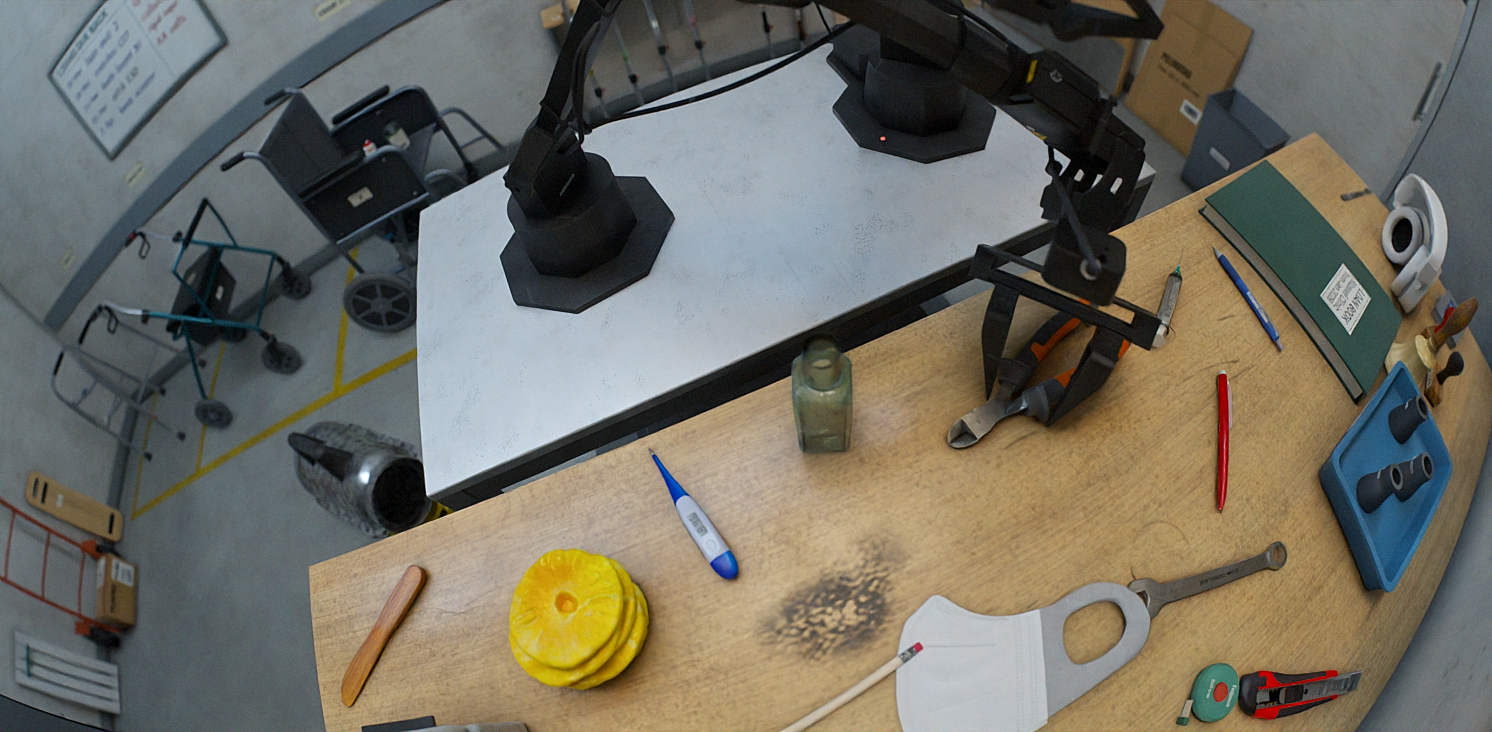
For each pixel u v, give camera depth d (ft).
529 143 1.488
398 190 4.907
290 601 4.437
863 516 1.274
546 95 1.363
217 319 5.383
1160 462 1.158
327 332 6.543
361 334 6.336
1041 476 1.226
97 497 5.314
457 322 1.943
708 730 1.064
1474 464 0.614
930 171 1.913
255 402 6.176
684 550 1.310
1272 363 1.188
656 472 1.435
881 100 1.956
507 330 1.867
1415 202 1.208
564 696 1.149
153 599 4.643
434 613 1.308
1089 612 1.023
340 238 5.037
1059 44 6.771
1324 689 0.637
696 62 7.459
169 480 5.802
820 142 2.099
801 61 2.475
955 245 1.711
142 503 5.690
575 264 1.842
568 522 1.399
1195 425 1.177
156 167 4.695
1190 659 0.876
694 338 1.699
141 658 4.104
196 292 4.957
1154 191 5.249
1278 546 0.912
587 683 1.056
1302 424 1.061
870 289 1.678
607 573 1.127
